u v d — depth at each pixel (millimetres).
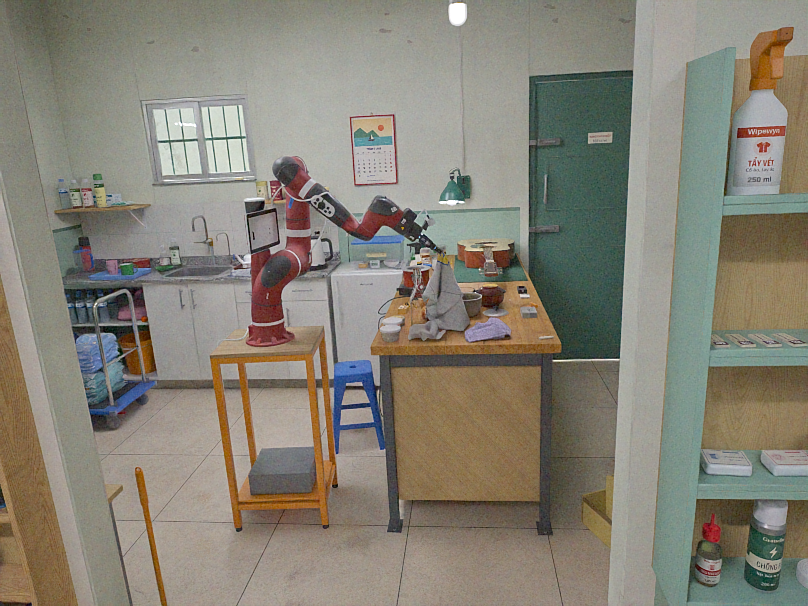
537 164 4037
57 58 4114
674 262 933
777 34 731
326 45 3920
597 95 3885
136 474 1736
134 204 4310
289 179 2295
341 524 2596
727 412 992
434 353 2295
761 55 775
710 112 782
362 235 2339
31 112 3937
